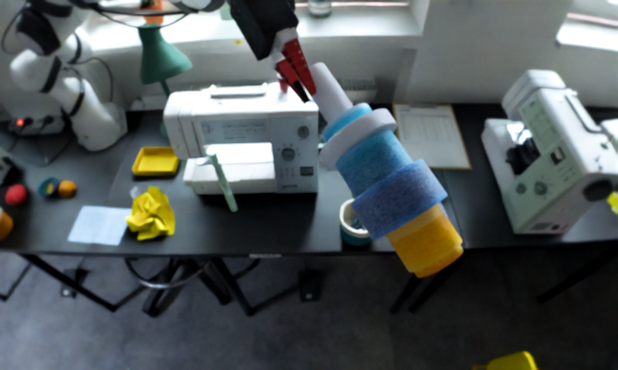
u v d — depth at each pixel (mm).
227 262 1609
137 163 1018
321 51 1225
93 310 1456
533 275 1523
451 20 982
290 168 862
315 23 1047
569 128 711
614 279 1476
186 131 777
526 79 851
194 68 1275
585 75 1125
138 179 1002
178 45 1013
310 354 1346
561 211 754
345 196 948
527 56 1075
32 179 1012
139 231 884
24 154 1086
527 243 840
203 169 908
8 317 1409
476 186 961
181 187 979
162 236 877
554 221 794
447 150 1046
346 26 1032
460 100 1242
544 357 1287
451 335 1374
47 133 1150
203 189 919
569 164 683
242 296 1243
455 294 1486
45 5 515
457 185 965
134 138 1116
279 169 864
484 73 1140
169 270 1348
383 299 1483
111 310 1431
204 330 1410
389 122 353
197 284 1541
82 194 969
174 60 669
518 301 1449
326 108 388
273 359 1335
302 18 1071
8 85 1123
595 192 651
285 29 375
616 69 1090
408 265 347
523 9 939
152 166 1030
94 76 1153
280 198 948
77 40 847
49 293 1500
